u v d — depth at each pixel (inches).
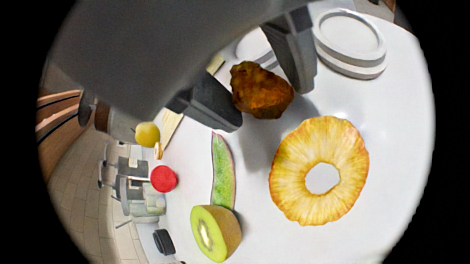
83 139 10.95
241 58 4.81
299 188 2.53
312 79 2.03
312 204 2.13
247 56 4.59
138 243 5.26
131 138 16.11
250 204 3.44
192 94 2.16
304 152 2.72
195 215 3.09
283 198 2.71
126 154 20.91
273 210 2.88
